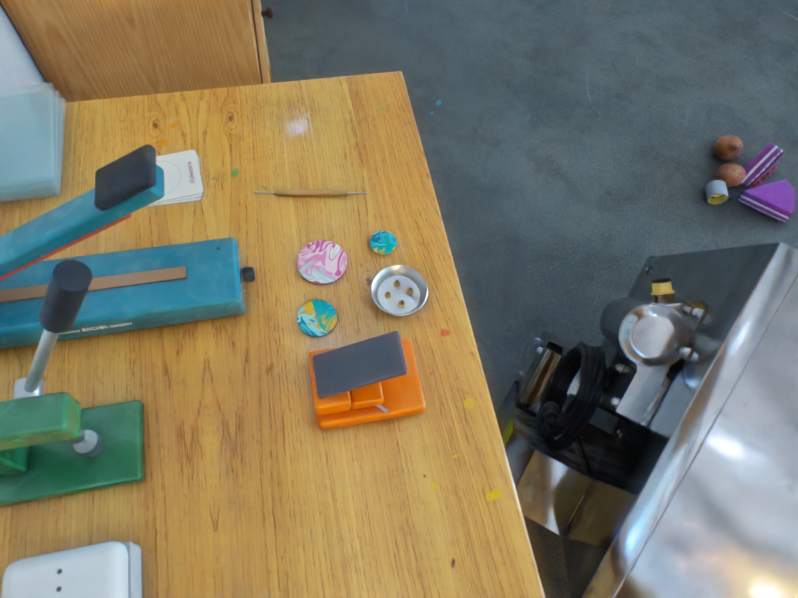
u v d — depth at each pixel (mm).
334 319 675
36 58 1103
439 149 1834
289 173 772
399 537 578
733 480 686
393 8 2119
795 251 669
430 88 1950
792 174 1859
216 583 552
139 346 654
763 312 677
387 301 692
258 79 1239
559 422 935
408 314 673
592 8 2173
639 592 709
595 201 1773
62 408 490
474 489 603
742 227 1756
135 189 487
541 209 1750
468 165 1811
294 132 804
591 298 1622
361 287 701
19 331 612
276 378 645
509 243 1690
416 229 742
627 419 899
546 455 931
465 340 677
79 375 636
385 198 761
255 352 658
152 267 649
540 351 1236
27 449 574
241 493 590
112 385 633
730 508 687
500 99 1943
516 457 957
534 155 1842
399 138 808
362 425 627
